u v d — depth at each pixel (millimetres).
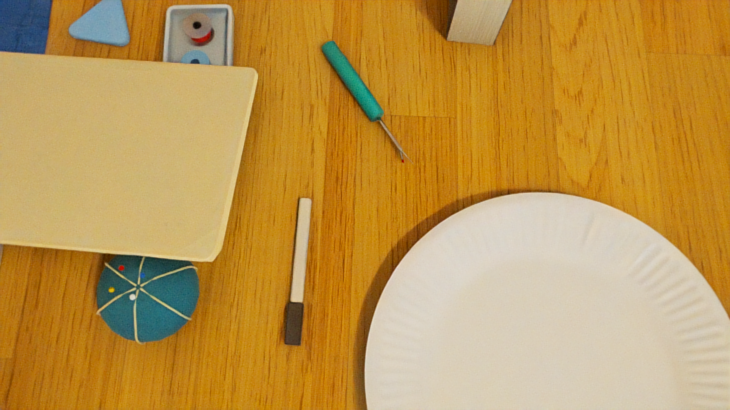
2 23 435
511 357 370
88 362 368
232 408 361
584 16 443
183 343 372
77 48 432
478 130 415
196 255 343
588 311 379
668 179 406
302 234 387
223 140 378
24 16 437
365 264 387
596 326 376
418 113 419
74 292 381
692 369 363
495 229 383
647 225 396
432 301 375
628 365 369
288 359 370
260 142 412
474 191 402
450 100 422
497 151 411
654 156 411
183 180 366
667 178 406
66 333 373
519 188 403
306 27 438
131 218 355
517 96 423
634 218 381
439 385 365
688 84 427
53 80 405
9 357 369
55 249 389
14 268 385
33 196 365
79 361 368
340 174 405
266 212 397
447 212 398
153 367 368
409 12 443
